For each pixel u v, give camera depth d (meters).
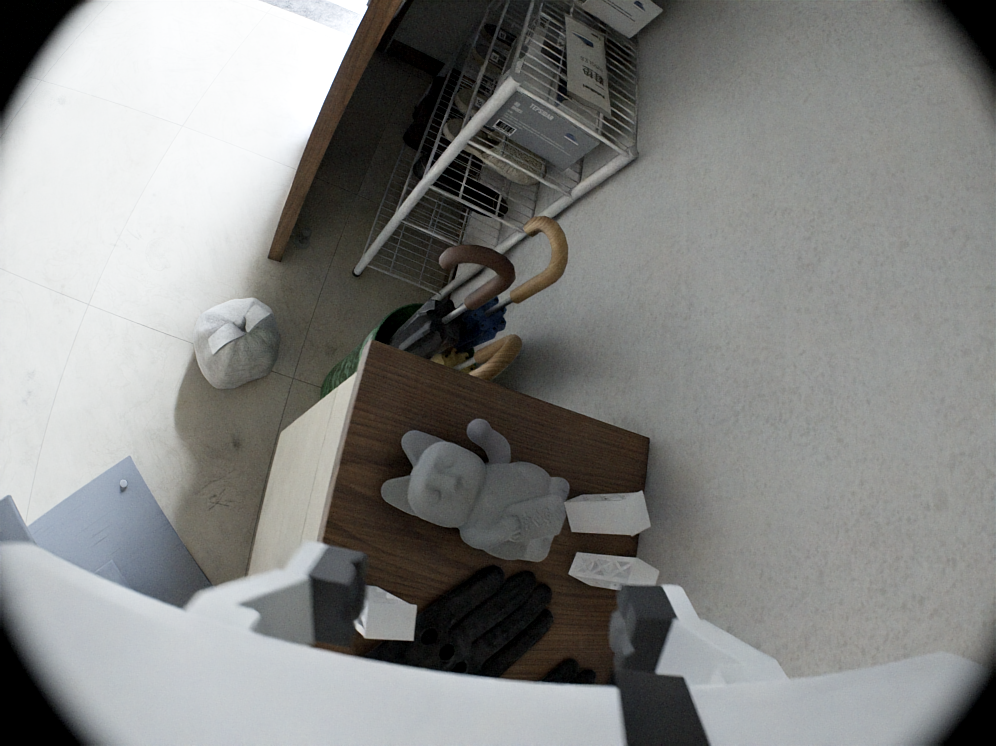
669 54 0.894
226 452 1.164
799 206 0.543
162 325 1.131
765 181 0.601
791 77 0.595
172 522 1.052
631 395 0.711
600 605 0.543
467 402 0.511
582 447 0.574
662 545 0.574
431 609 0.435
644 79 0.949
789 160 0.572
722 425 0.559
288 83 1.437
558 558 0.528
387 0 0.563
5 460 0.829
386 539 0.439
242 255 1.279
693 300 0.662
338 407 0.564
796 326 0.509
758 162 0.620
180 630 0.061
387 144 1.591
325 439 0.576
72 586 0.060
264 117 1.376
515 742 0.054
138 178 1.139
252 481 1.184
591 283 0.889
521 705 0.061
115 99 1.111
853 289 0.456
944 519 0.312
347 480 0.433
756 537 0.472
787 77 0.602
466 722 0.057
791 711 0.059
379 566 0.430
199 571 1.050
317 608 0.100
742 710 0.061
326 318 1.377
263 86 1.388
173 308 1.154
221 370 1.065
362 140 1.545
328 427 0.581
